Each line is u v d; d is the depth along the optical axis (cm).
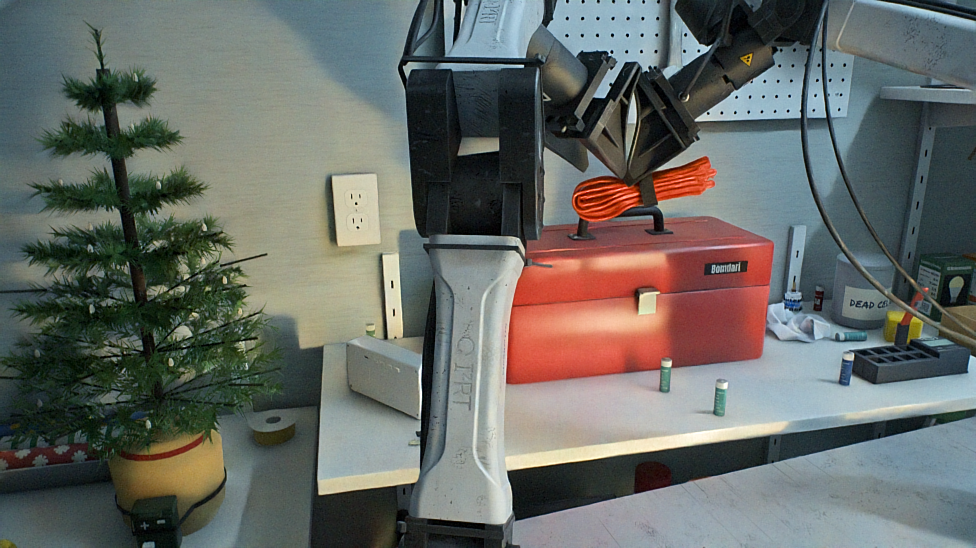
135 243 79.8
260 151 107.5
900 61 66.0
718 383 90.4
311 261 113.9
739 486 76.1
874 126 128.4
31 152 101.0
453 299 48.6
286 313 115.5
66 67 98.9
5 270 104.7
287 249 112.6
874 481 76.6
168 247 78.7
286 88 105.7
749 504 73.0
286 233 111.8
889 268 116.8
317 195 111.1
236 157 107.0
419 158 48.8
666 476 123.1
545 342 100.0
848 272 119.1
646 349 103.8
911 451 82.4
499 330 48.3
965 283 127.0
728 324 105.6
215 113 104.6
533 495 135.7
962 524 69.3
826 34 65.9
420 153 48.6
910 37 65.0
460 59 47.8
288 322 116.0
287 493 95.1
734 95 118.7
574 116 71.6
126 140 72.4
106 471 97.2
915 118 129.8
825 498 73.8
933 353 102.1
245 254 111.4
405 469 80.8
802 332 117.2
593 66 73.4
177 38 100.8
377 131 110.3
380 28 106.1
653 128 79.0
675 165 122.4
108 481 98.4
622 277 99.7
